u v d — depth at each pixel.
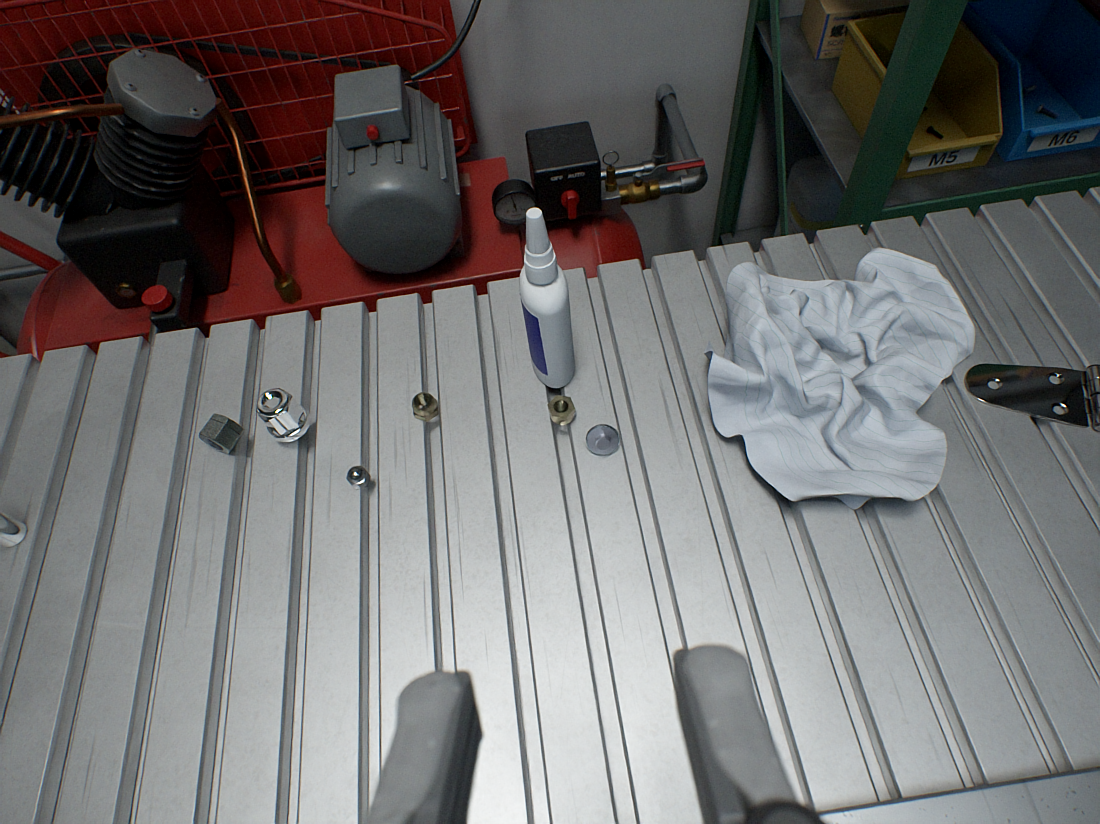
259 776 0.332
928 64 0.727
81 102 0.974
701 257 1.583
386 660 0.355
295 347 0.466
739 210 1.481
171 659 0.364
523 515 0.391
